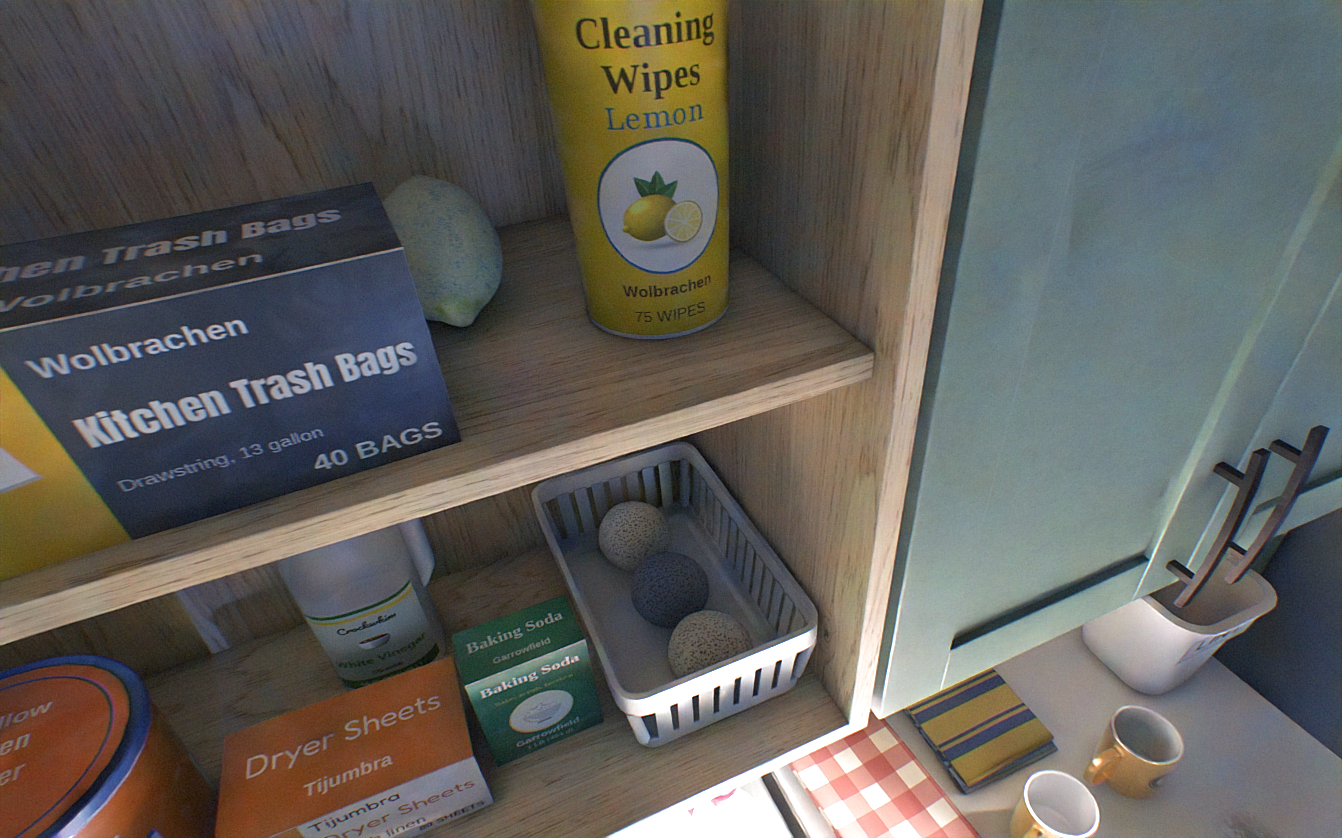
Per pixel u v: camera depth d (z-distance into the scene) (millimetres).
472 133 564
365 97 523
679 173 391
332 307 318
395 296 327
